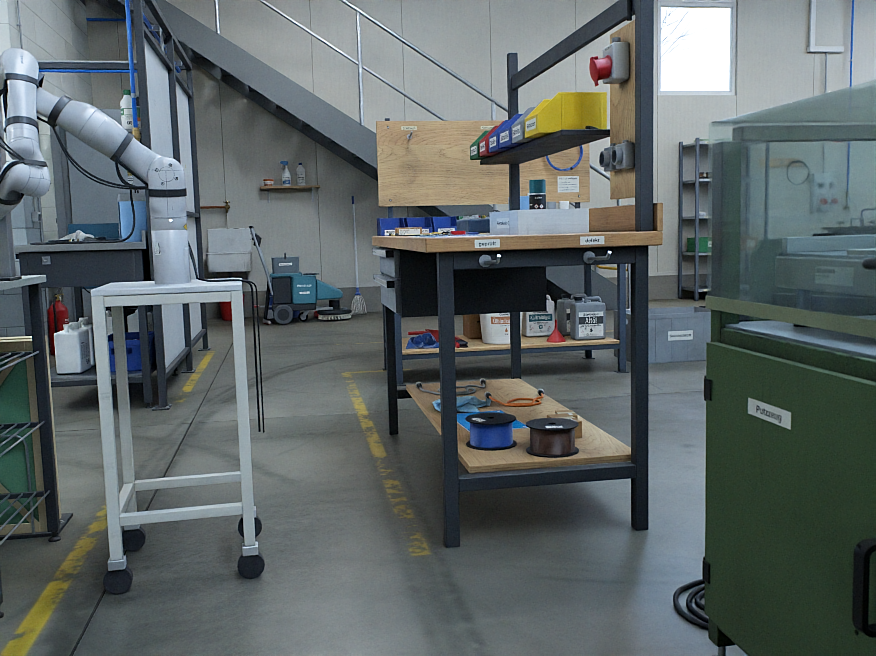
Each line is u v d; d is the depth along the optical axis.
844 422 1.240
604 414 4.102
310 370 5.664
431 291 3.197
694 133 10.174
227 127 9.255
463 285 3.215
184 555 2.435
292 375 5.483
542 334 5.513
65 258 4.400
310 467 3.314
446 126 5.521
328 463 3.364
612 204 10.093
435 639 1.894
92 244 4.395
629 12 2.436
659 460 3.278
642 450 2.507
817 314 1.306
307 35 9.296
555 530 2.553
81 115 2.148
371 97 9.483
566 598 2.085
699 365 5.439
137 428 4.079
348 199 9.558
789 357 1.408
